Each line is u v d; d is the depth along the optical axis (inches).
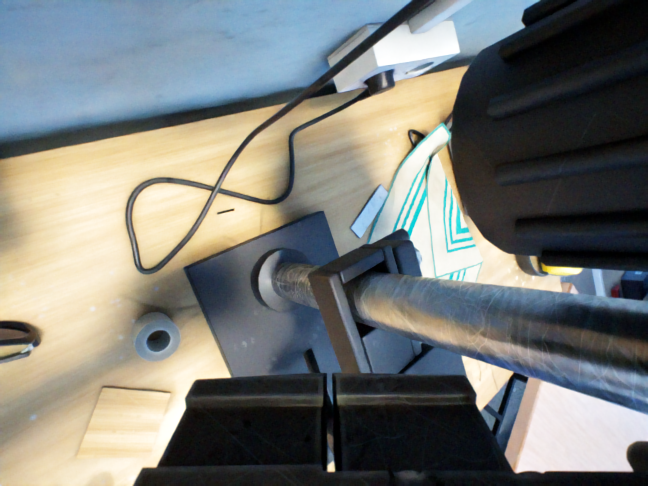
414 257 12.16
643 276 138.46
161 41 9.82
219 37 10.73
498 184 4.58
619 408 53.72
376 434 2.17
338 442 2.51
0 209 12.62
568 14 3.81
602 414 50.19
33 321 13.10
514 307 6.72
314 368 19.27
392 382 2.50
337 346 11.58
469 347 7.44
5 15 6.93
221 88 15.51
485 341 7.01
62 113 12.47
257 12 10.01
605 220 3.84
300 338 18.05
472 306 7.39
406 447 2.08
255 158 17.97
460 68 27.50
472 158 4.76
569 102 3.73
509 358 6.70
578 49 3.73
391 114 23.35
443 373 12.87
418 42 15.36
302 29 12.21
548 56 4.01
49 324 13.35
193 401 2.40
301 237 18.11
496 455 2.02
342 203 21.05
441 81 26.22
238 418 2.32
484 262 29.22
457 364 13.33
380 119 22.80
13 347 12.79
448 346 8.05
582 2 3.73
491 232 5.21
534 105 3.97
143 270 14.84
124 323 14.71
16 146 14.24
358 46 9.07
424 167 24.94
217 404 2.41
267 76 16.03
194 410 2.39
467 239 27.22
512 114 4.21
